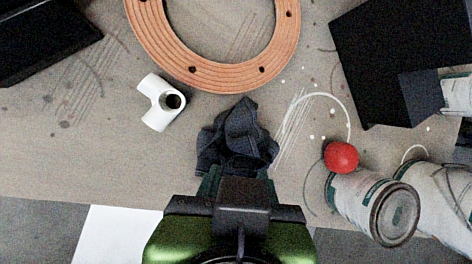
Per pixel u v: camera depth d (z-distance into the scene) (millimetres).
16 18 201
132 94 289
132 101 290
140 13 267
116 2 274
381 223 323
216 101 332
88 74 269
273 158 318
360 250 1505
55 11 215
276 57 342
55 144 263
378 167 477
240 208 113
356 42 356
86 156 276
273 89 366
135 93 290
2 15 196
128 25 281
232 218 113
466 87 456
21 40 213
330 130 419
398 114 349
